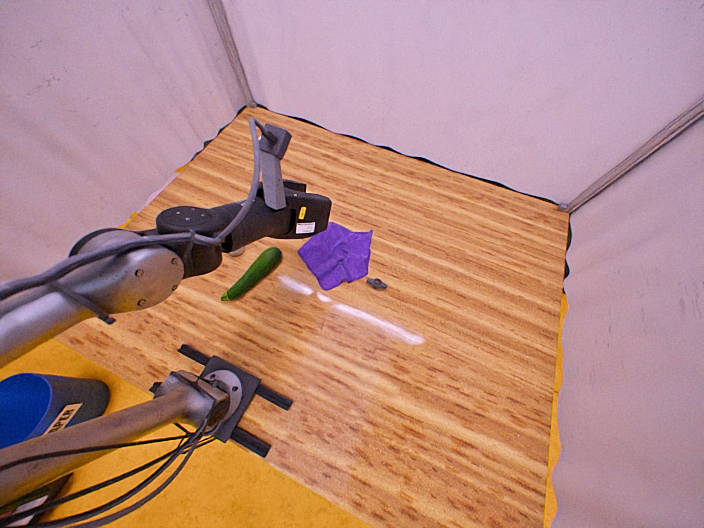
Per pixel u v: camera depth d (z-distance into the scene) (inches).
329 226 30.06
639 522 14.72
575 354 23.68
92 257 8.33
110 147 26.55
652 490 15.04
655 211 21.37
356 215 31.82
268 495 42.66
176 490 42.72
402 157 36.43
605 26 19.84
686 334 16.24
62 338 24.72
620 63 20.88
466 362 24.53
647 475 15.57
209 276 27.83
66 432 10.43
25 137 21.19
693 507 13.27
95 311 8.32
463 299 27.30
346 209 32.20
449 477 20.69
